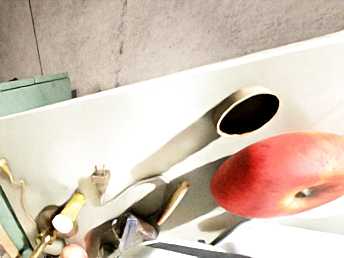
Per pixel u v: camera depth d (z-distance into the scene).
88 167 0.248
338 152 0.093
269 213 0.120
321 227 0.154
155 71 0.616
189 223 0.223
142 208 0.248
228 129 0.136
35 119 0.240
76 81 0.777
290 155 0.104
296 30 0.428
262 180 0.113
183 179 0.189
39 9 0.669
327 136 0.099
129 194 0.243
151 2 0.516
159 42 0.563
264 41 0.462
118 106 0.173
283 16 0.425
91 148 0.224
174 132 0.163
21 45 0.796
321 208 0.127
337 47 0.095
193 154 0.167
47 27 0.695
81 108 0.195
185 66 0.569
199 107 0.142
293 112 0.118
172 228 0.244
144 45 0.586
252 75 0.117
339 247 0.146
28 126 0.255
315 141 0.099
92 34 0.637
